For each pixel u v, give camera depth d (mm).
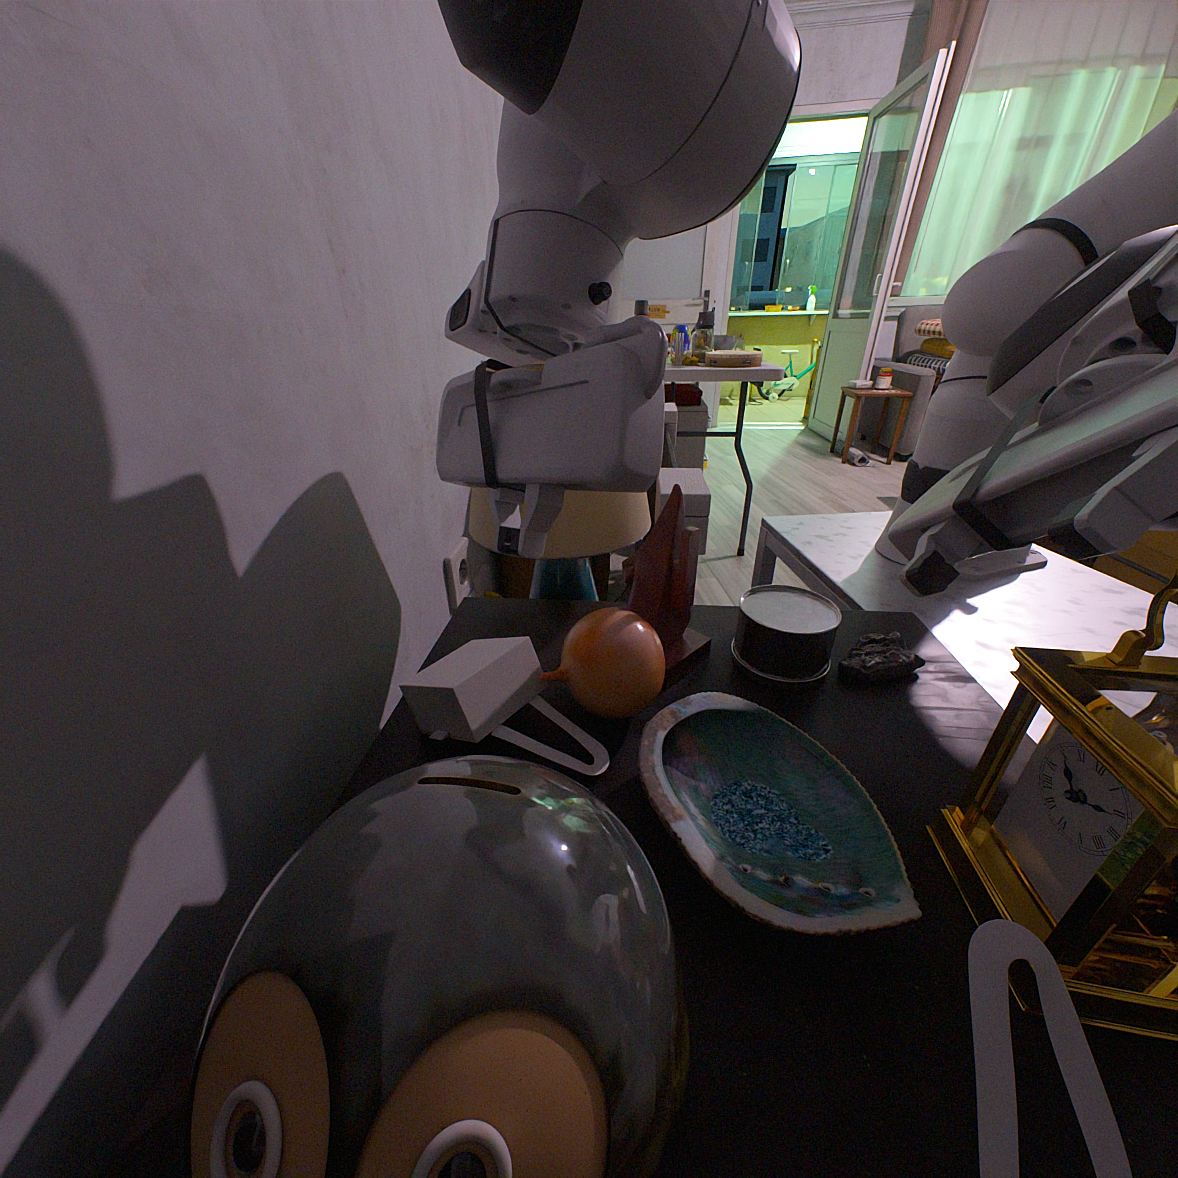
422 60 587
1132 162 504
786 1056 203
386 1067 111
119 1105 274
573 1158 115
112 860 261
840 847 262
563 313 299
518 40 191
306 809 412
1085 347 269
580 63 200
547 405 300
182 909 302
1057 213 536
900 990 222
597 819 171
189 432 294
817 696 390
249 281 335
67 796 239
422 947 123
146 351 268
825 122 5047
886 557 771
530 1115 113
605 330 281
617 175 253
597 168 256
